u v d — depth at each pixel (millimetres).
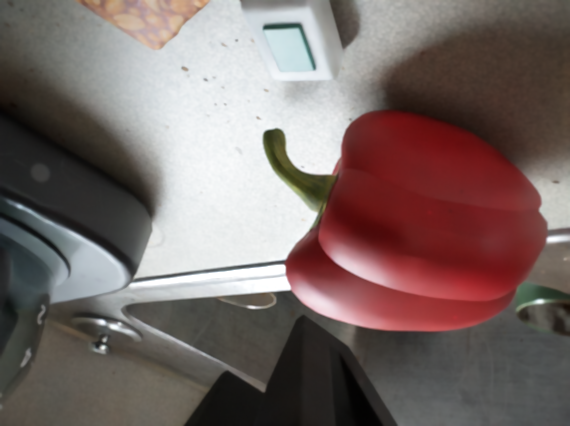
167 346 650
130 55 253
